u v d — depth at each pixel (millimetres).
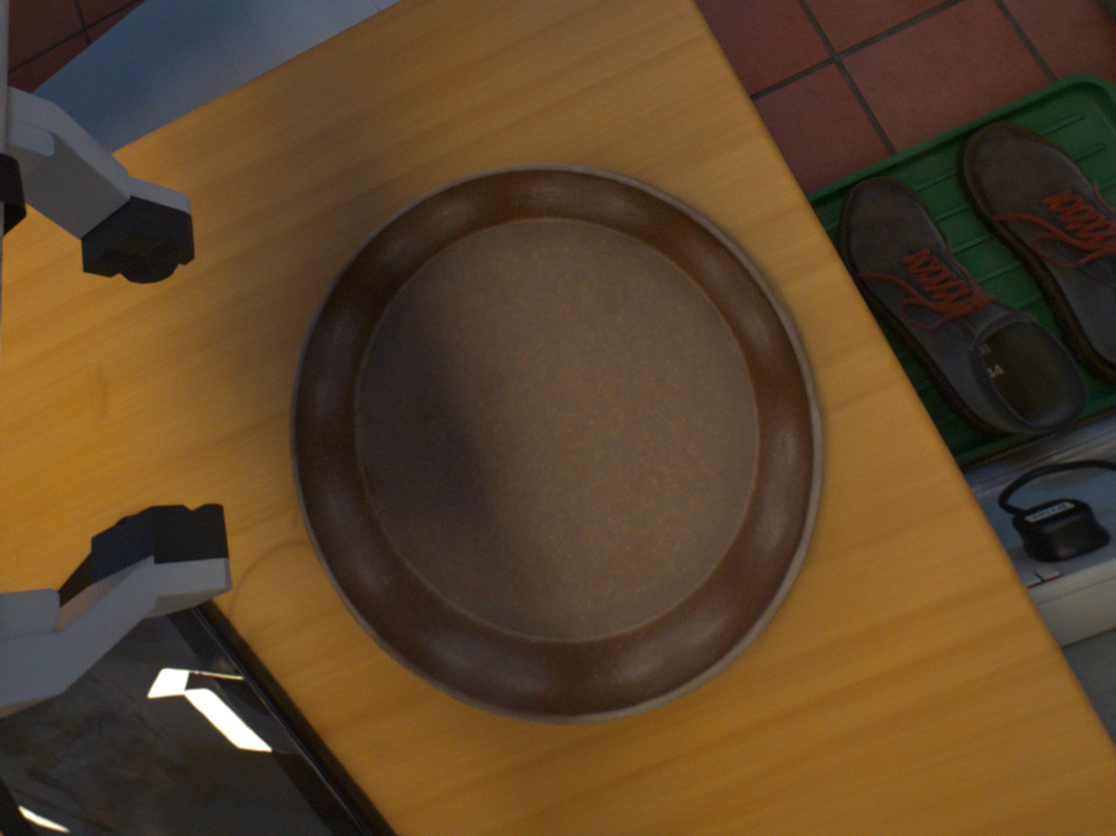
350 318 304
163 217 173
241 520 315
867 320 274
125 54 1024
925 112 1009
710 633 251
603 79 314
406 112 332
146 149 360
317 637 299
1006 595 249
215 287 338
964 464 925
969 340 802
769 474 262
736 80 302
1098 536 543
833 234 1004
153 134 361
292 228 334
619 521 275
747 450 269
